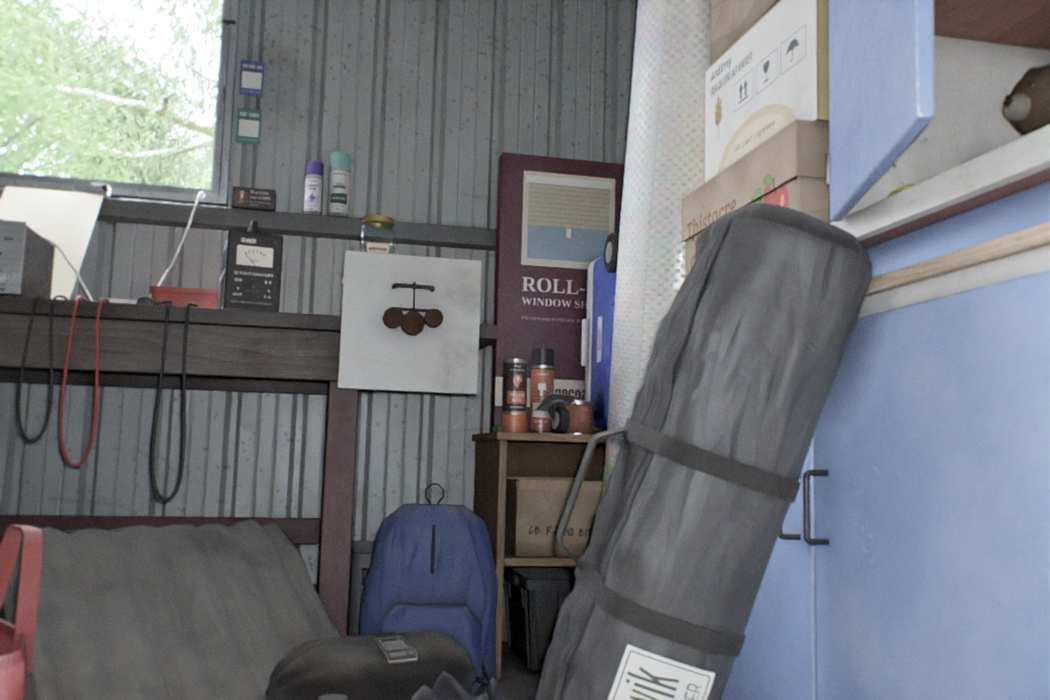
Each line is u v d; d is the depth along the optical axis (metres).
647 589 1.187
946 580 1.059
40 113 2.696
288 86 2.868
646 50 2.075
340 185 2.794
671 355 1.268
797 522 1.390
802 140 1.505
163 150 2.757
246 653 1.820
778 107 1.626
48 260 2.269
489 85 3.006
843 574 1.263
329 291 2.830
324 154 2.870
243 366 2.099
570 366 2.807
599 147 3.064
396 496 2.807
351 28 2.929
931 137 1.494
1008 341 0.982
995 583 0.984
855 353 1.261
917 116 0.989
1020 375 0.963
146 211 2.674
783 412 1.209
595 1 3.116
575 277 2.840
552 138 3.061
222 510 2.715
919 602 1.104
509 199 2.822
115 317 2.041
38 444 2.615
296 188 2.840
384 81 2.948
